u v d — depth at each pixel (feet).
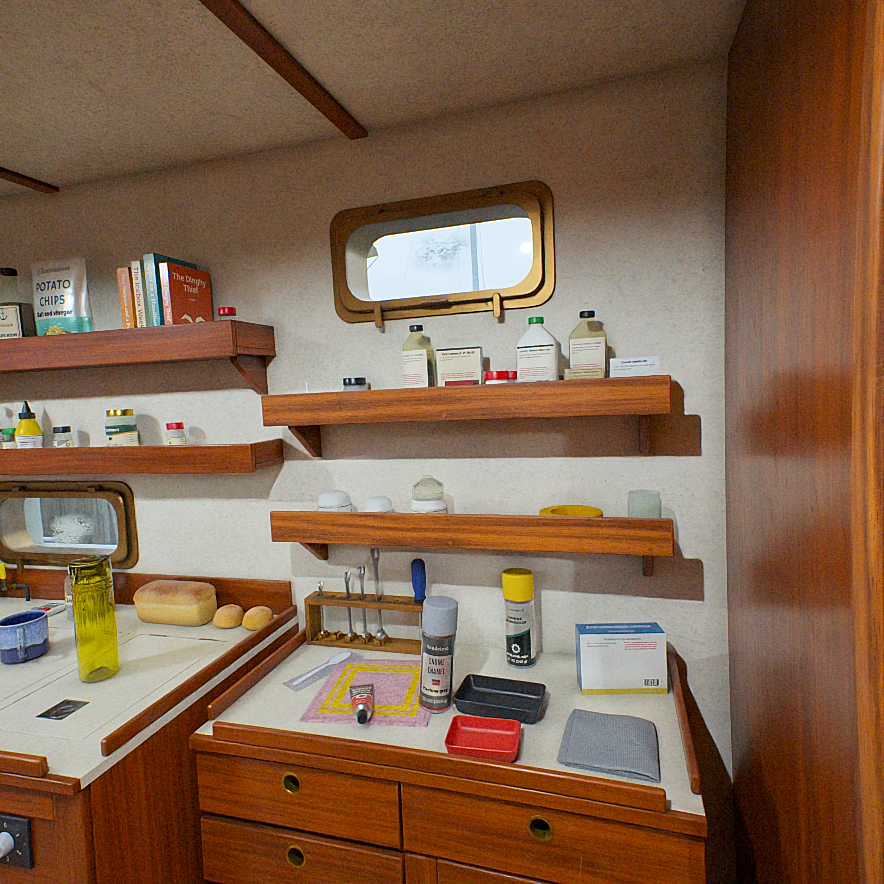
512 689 3.749
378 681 3.990
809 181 2.123
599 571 4.155
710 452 3.866
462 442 4.366
